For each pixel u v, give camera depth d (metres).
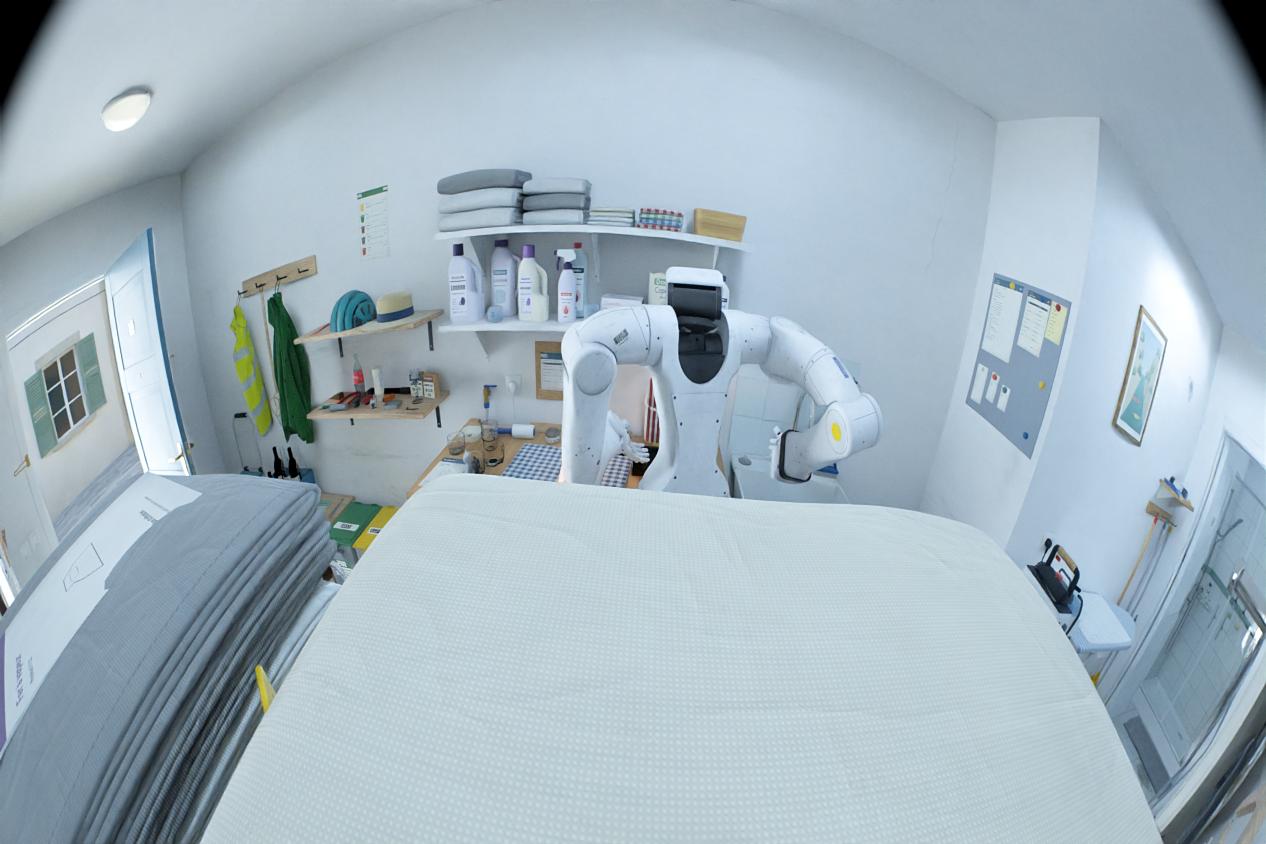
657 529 0.140
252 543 0.137
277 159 1.258
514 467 1.610
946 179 1.215
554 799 0.070
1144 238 0.543
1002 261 1.196
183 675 0.091
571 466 0.863
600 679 0.092
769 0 0.961
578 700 0.087
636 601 0.112
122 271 0.769
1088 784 0.058
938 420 1.753
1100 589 1.332
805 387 0.783
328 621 0.095
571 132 1.347
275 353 1.646
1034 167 0.859
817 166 1.323
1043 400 1.048
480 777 0.071
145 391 1.132
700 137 1.330
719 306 0.783
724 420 1.891
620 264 1.604
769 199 1.420
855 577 0.123
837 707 0.087
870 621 0.108
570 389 0.762
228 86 0.720
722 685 0.093
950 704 0.084
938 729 0.079
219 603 0.116
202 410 1.895
